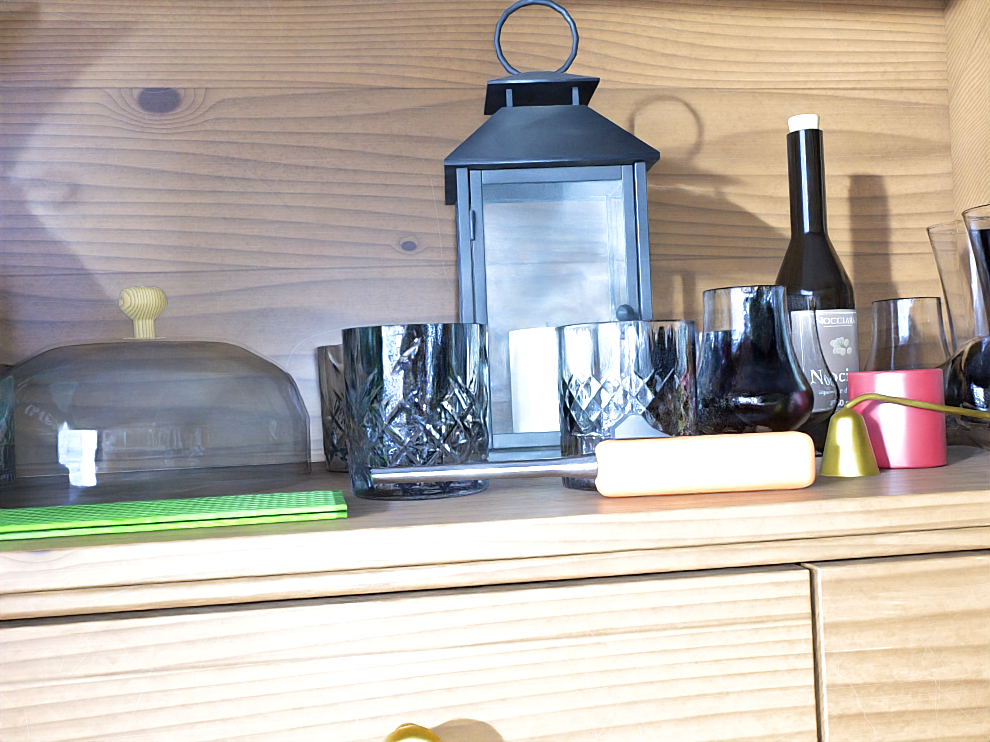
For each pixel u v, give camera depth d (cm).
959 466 59.7
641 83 91.8
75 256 84.1
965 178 94.3
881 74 95.4
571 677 45.8
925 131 95.9
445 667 45.0
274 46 86.9
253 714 43.7
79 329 84.0
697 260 92.2
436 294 88.6
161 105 85.4
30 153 83.8
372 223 87.9
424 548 44.0
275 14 87.0
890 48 95.6
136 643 43.0
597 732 45.9
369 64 88.1
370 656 44.5
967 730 48.7
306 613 44.1
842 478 55.8
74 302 84.0
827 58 94.6
